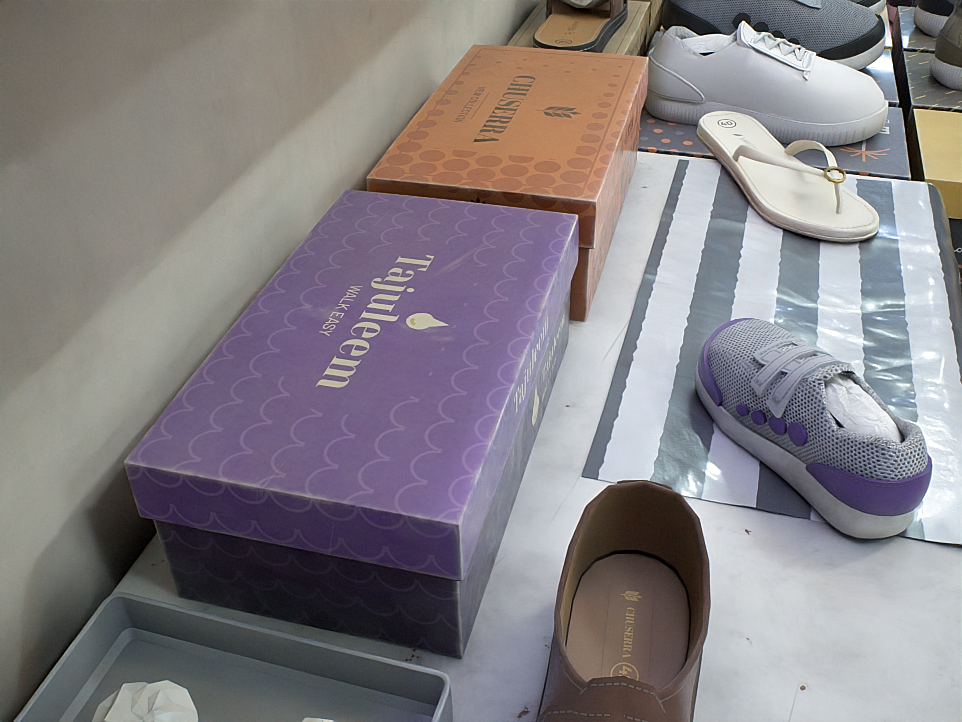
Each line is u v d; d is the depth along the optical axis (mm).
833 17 1217
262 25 636
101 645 494
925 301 750
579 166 720
